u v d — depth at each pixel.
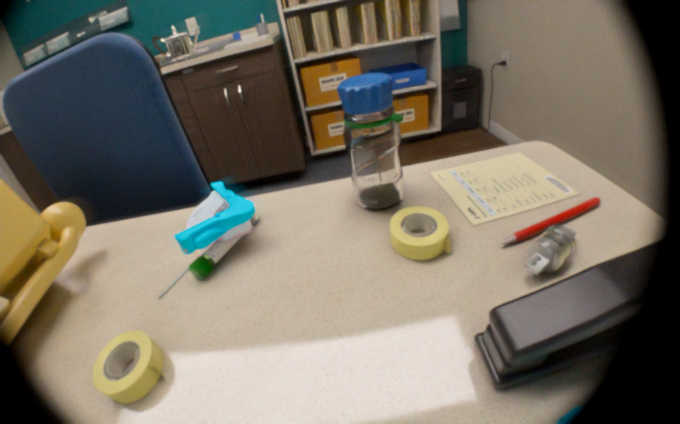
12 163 1.618
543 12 1.156
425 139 2.014
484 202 0.285
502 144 1.741
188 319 0.233
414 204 0.310
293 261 0.273
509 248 0.229
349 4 1.785
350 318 0.209
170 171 0.518
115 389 0.163
